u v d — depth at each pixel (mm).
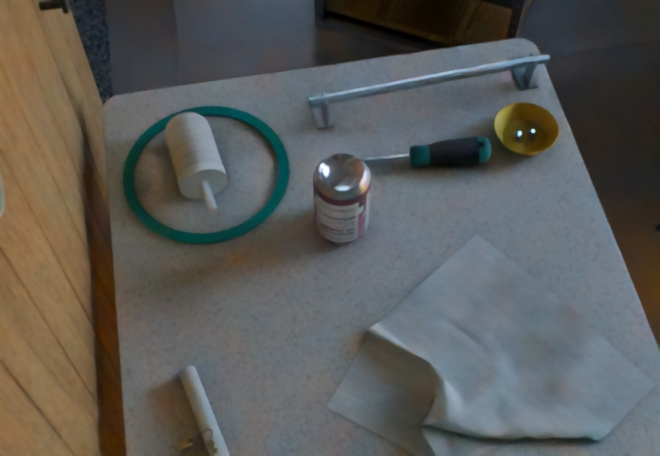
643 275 1935
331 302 1056
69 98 1148
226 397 997
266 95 1216
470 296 1058
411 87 1163
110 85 2212
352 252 1090
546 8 2337
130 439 973
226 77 2223
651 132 2130
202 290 1065
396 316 1045
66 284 944
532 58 1180
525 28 2302
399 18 2235
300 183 1142
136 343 1030
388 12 2245
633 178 2064
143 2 2355
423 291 1059
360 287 1066
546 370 1009
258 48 2271
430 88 1221
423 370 1001
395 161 1159
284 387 1002
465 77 1172
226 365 1016
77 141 1153
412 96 1214
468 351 1022
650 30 2296
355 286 1067
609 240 1097
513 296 1057
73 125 1142
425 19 2232
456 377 1006
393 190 1136
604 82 2209
